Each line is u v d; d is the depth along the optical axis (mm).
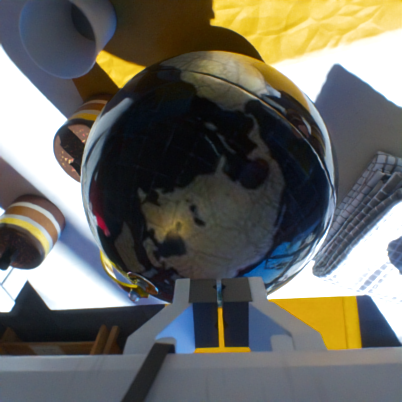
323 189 230
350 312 749
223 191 202
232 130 204
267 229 212
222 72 223
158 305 1934
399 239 418
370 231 405
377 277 454
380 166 415
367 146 423
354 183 450
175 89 218
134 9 369
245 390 73
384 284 460
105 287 661
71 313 2099
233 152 202
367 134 414
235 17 360
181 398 72
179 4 360
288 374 76
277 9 350
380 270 448
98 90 428
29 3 300
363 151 427
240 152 203
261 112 212
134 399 68
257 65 240
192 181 202
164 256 219
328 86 388
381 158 413
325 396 71
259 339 114
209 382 75
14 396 74
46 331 2266
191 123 206
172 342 98
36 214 520
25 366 82
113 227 229
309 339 97
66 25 373
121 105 233
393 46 355
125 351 96
